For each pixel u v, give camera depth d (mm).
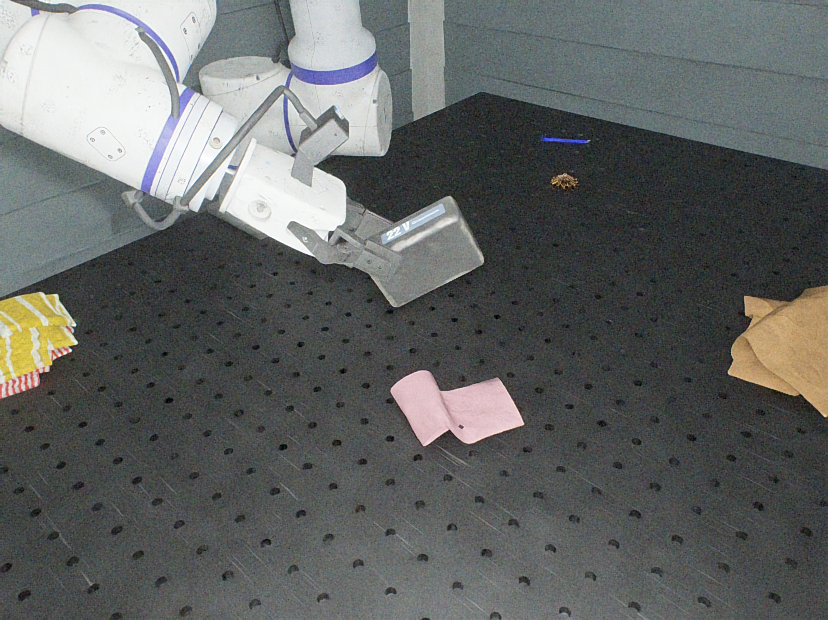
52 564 726
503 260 1197
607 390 911
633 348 982
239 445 854
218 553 727
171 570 713
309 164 581
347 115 1160
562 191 1415
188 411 910
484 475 799
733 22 1877
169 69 533
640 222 1291
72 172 1817
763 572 686
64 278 1212
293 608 672
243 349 1016
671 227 1270
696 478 784
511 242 1249
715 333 1003
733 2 1852
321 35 1075
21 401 941
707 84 2002
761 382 910
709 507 751
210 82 1170
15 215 1745
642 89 2148
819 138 1875
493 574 693
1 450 866
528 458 818
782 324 935
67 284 1187
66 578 711
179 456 844
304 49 1100
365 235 673
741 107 1971
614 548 726
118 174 545
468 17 2477
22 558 734
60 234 1857
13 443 875
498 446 835
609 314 1052
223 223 1366
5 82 489
